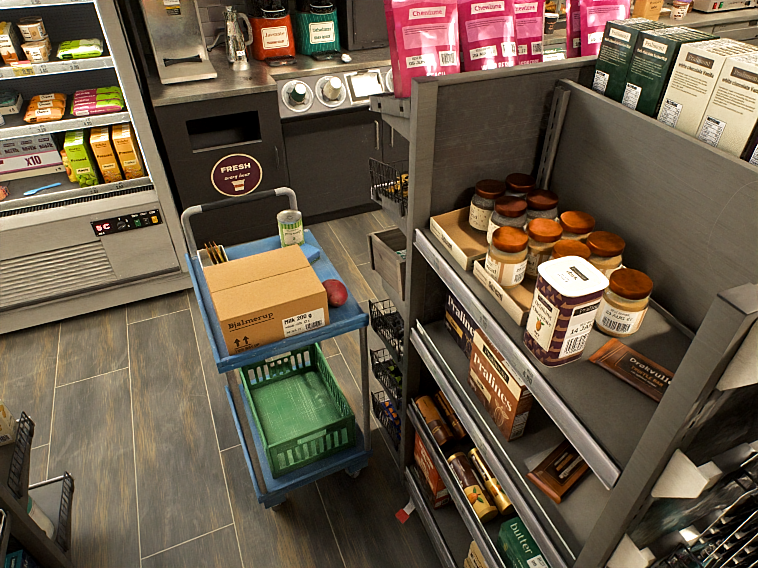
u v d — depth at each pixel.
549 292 0.742
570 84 1.000
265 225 3.070
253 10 2.624
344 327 1.337
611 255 0.874
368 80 2.760
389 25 1.052
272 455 1.598
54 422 2.088
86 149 2.245
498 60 1.079
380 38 2.938
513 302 0.875
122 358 2.363
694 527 0.704
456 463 1.284
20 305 2.331
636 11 3.441
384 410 1.807
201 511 1.795
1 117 2.132
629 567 0.704
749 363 0.464
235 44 2.559
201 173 2.660
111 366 2.325
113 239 2.334
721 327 0.461
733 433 0.644
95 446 2.000
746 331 0.456
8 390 2.219
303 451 1.662
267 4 2.597
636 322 0.825
